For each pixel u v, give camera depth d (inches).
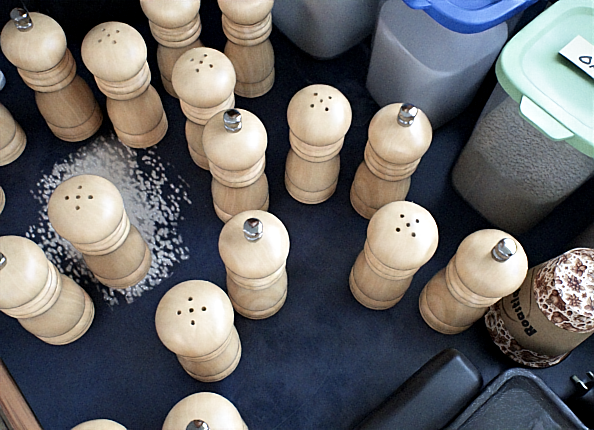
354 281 19.66
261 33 20.42
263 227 15.47
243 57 21.48
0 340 18.86
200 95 17.68
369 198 20.07
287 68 24.13
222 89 17.83
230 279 18.02
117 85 18.90
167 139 22.38
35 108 22.66
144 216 20.93
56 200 15.60
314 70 24.16
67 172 21.56
